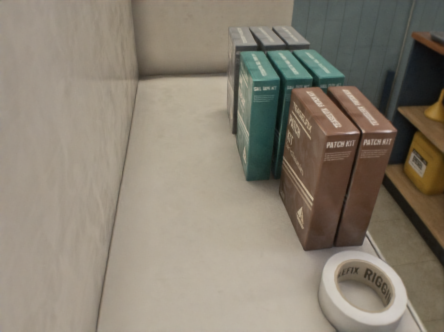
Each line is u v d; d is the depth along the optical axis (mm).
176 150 533
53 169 226
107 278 347
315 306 327
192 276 351
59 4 251
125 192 452
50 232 215
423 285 1686
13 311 162
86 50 325
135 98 681
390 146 321
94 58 356
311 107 345
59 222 232
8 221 163
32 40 200
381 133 312
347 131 309
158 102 663
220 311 321
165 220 413
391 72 2633
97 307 317
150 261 365
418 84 2005
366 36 2515
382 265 333
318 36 2470
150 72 773
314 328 309
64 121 253
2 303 152
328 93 386
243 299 331
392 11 2442
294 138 383
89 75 333
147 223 408
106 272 354
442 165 1930
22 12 187
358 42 2531
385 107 2785
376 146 319
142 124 595
